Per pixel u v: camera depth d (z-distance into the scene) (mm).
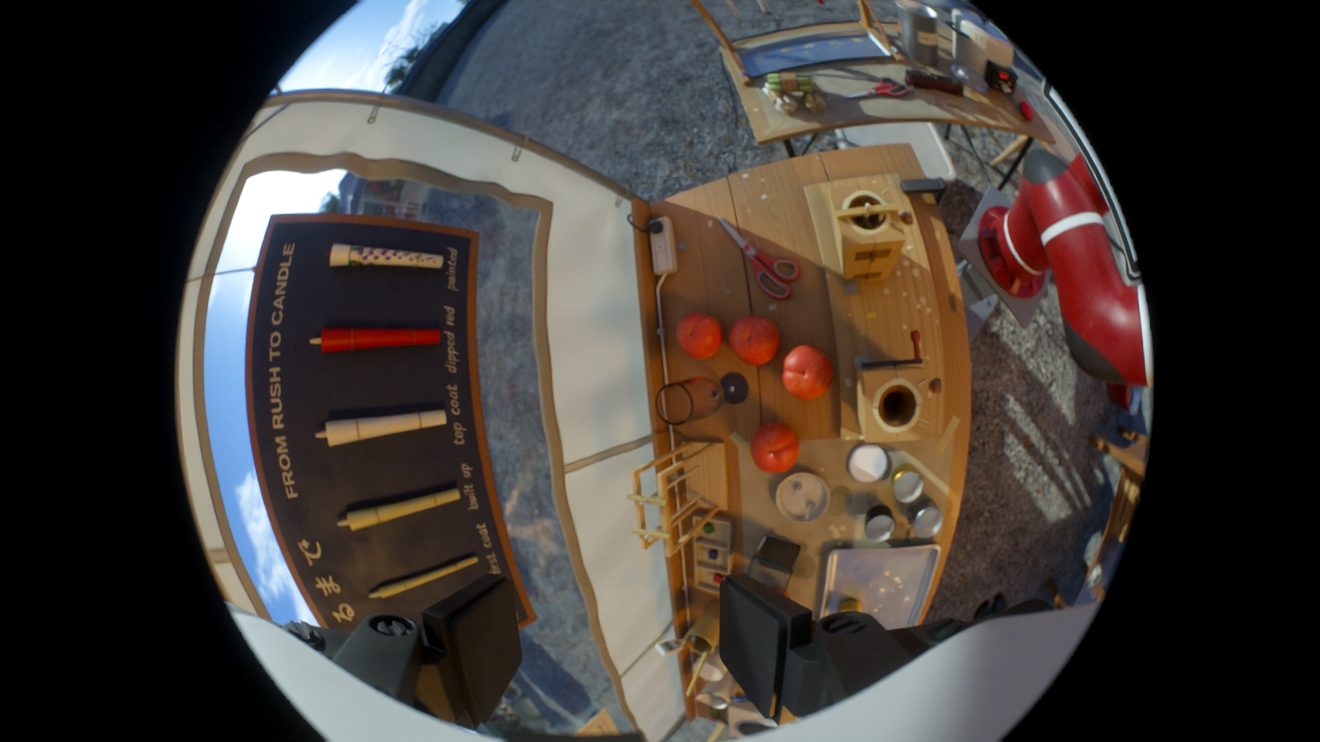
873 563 412
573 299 558
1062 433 452
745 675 50
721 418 570
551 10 2337
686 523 631
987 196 291
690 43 1225
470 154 333
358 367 222
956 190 687
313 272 157
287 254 117
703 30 1148
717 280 550
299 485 138
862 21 248
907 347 365
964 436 324
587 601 502
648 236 608
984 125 208
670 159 1458
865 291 394
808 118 472
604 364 636
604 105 1678
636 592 640
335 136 123
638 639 625
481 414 363
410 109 199
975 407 786
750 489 546
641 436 714
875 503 417
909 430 240
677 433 626
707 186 537
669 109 1399
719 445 563
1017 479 626
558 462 507
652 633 672
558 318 535
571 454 535
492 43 4155
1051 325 485
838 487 455
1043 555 422
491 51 3891
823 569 467
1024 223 177
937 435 343
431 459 295
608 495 612
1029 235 179
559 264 526
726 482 567
